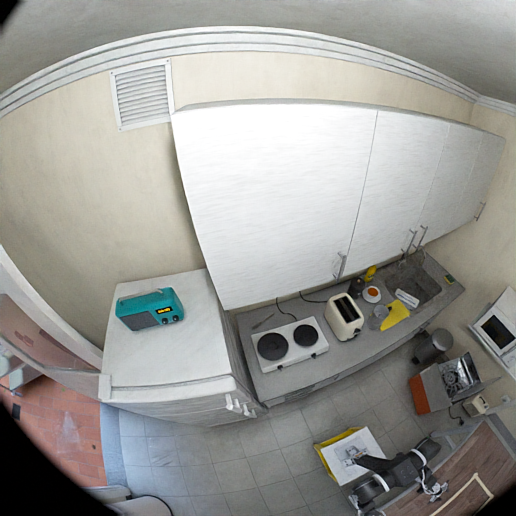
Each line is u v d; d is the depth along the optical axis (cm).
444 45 40.8
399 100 90.2
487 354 116.9
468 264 143.9
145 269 87.0
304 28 51.4
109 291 83.8
